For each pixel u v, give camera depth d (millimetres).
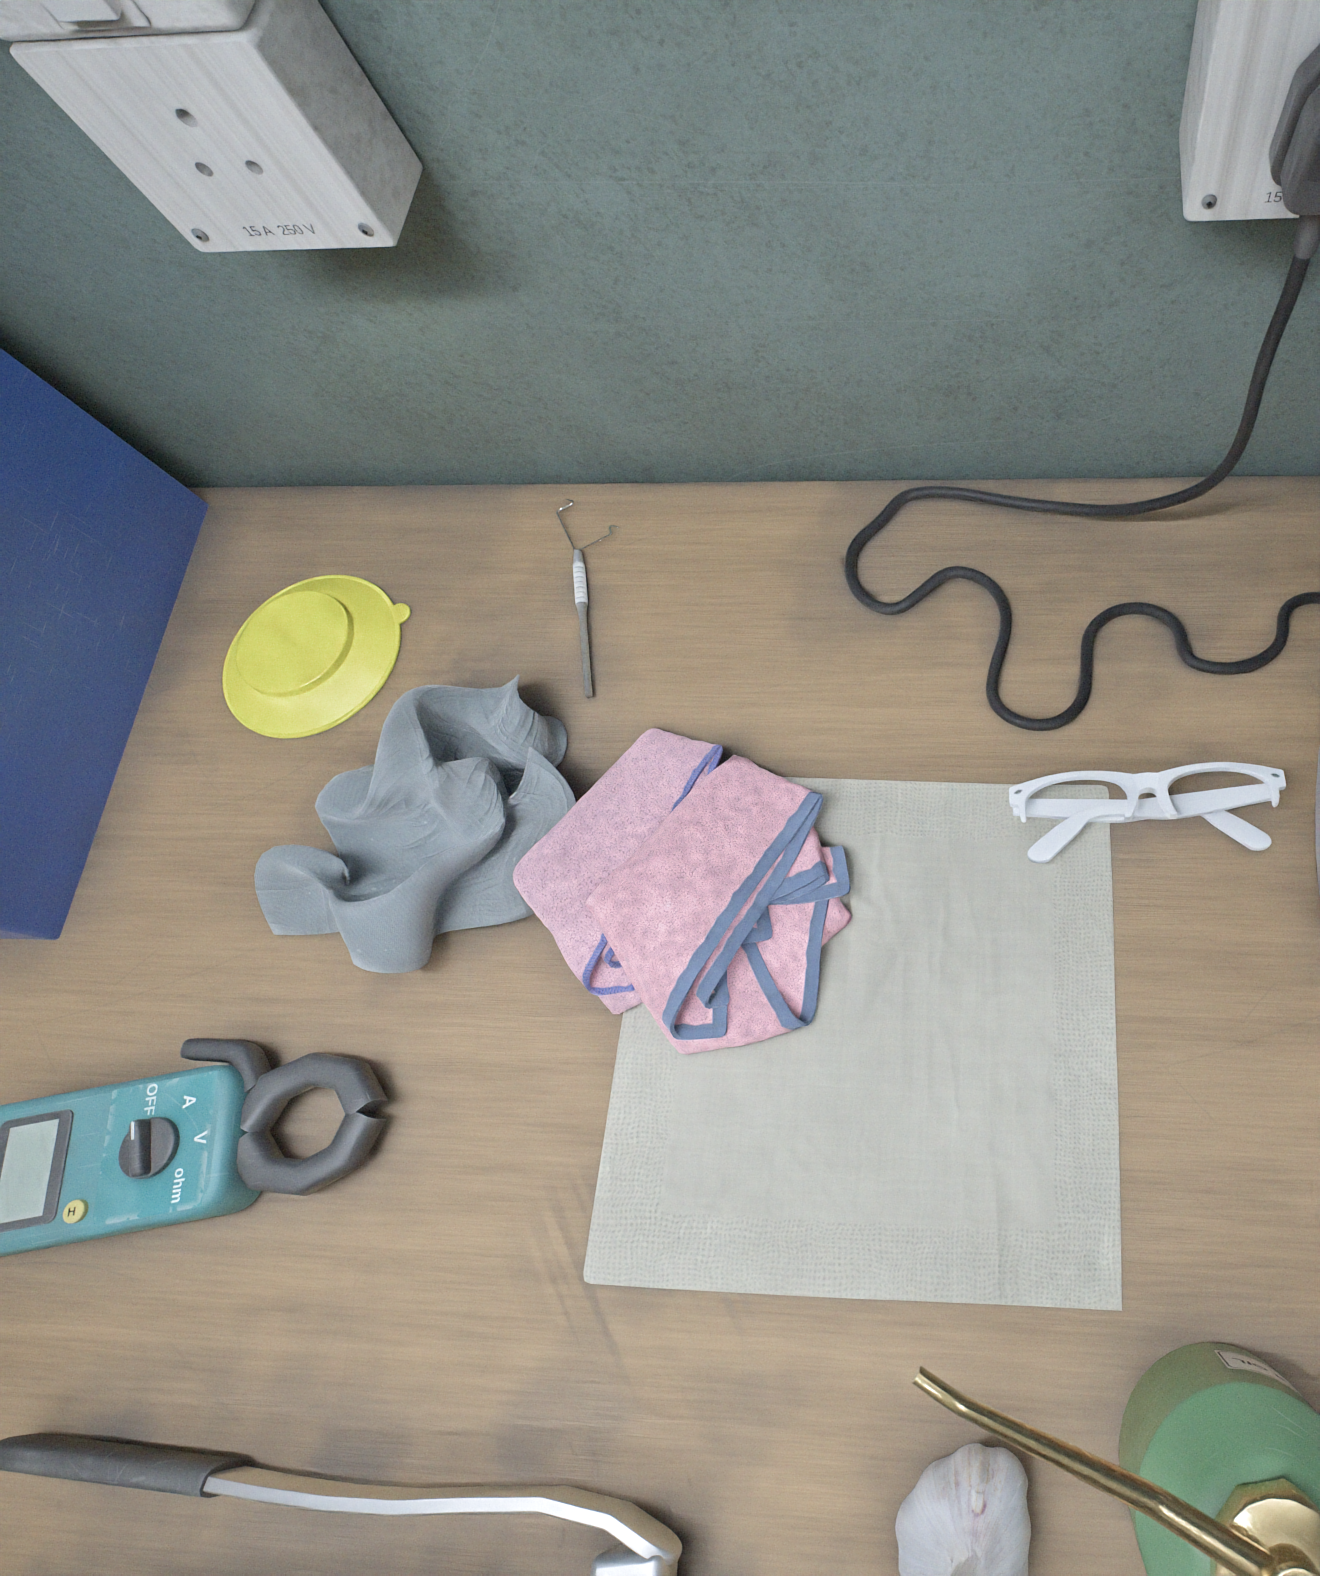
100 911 505
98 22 305
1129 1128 432
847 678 525
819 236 426
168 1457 392
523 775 482
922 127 377
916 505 564
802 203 411
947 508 561
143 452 590
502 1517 394
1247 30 296
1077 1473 256
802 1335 411
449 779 468
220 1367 422
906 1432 395
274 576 577
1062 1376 399
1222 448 547
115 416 559
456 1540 392
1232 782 488
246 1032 476
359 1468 404
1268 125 324
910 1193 427
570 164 398
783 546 559
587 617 551
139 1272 438
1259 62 305
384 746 470
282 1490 379
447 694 502
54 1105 439
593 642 544
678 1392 406
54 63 320
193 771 532
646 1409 405
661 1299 419
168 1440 413
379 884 493
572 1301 422
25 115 387
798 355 493
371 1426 409
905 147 385
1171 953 459
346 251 443
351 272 454
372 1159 449
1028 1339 404
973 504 561
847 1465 392
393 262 448
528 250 439
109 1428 416
